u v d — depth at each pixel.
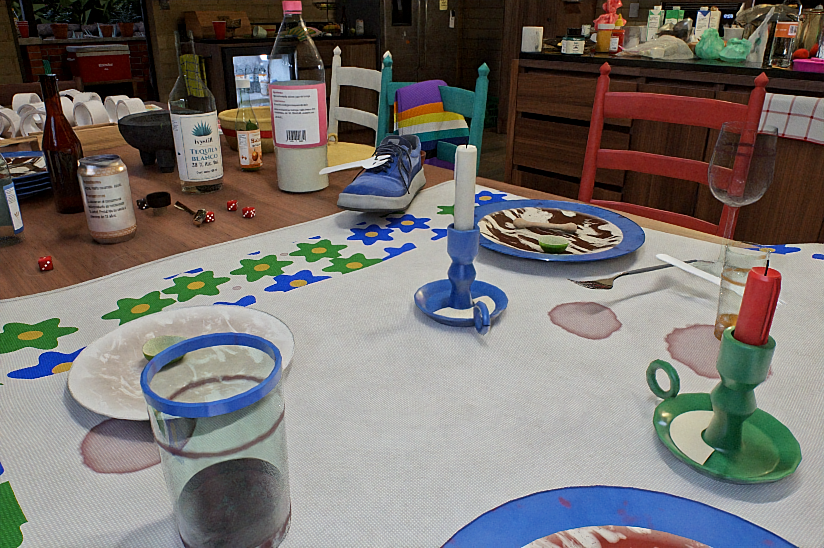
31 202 1.067
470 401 0.518
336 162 1.284
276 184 1.180
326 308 0.681
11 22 3.892
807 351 0.595
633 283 0.748
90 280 0.747
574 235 0.887
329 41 4.720
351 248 0.856
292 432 0.478
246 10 4.810
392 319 0.658
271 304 0.690
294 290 0.725
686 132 2.225
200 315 0.626
